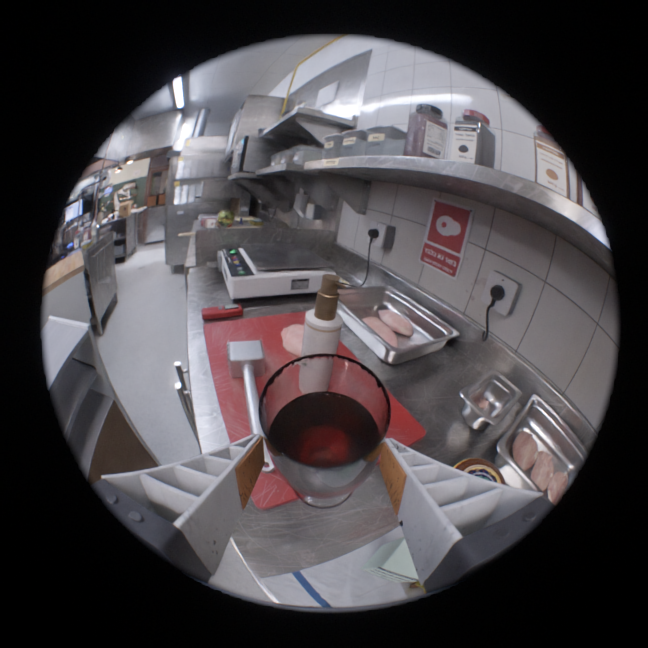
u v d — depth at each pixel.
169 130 2.051
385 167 0.480
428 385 0.508
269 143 1.302
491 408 0.453
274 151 1.354
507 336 0.524
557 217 0.212
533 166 0.325
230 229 0.900
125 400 1.151
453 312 0.648
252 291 0.692
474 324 0.595
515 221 0.444
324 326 0.344
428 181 0.507
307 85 1.203
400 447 0.100
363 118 0.833
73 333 0.381
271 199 1.577
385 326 0.642
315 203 1.328
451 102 0.445
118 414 0.573
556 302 0.380
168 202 2.455
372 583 0.143
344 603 0.108
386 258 0.905
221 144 2.380
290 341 0.516
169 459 0.951
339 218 1.137
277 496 0.248
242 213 2.336
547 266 0.389
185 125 2.863
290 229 1.030
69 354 0.318
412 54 0.405
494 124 0.363
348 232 1.093
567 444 0.275
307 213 1.311
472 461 0.238
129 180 4.712
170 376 1.480
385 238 0.828
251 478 0.086
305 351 0.377
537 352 0.441
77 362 0.453
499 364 0.524
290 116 0.815
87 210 2.422
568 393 0.341
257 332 0.559
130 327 1.818
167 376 1.471
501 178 0.259
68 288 0.681
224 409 0.355
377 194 0.882
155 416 1.156
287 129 1.066
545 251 0.385
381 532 0.224
